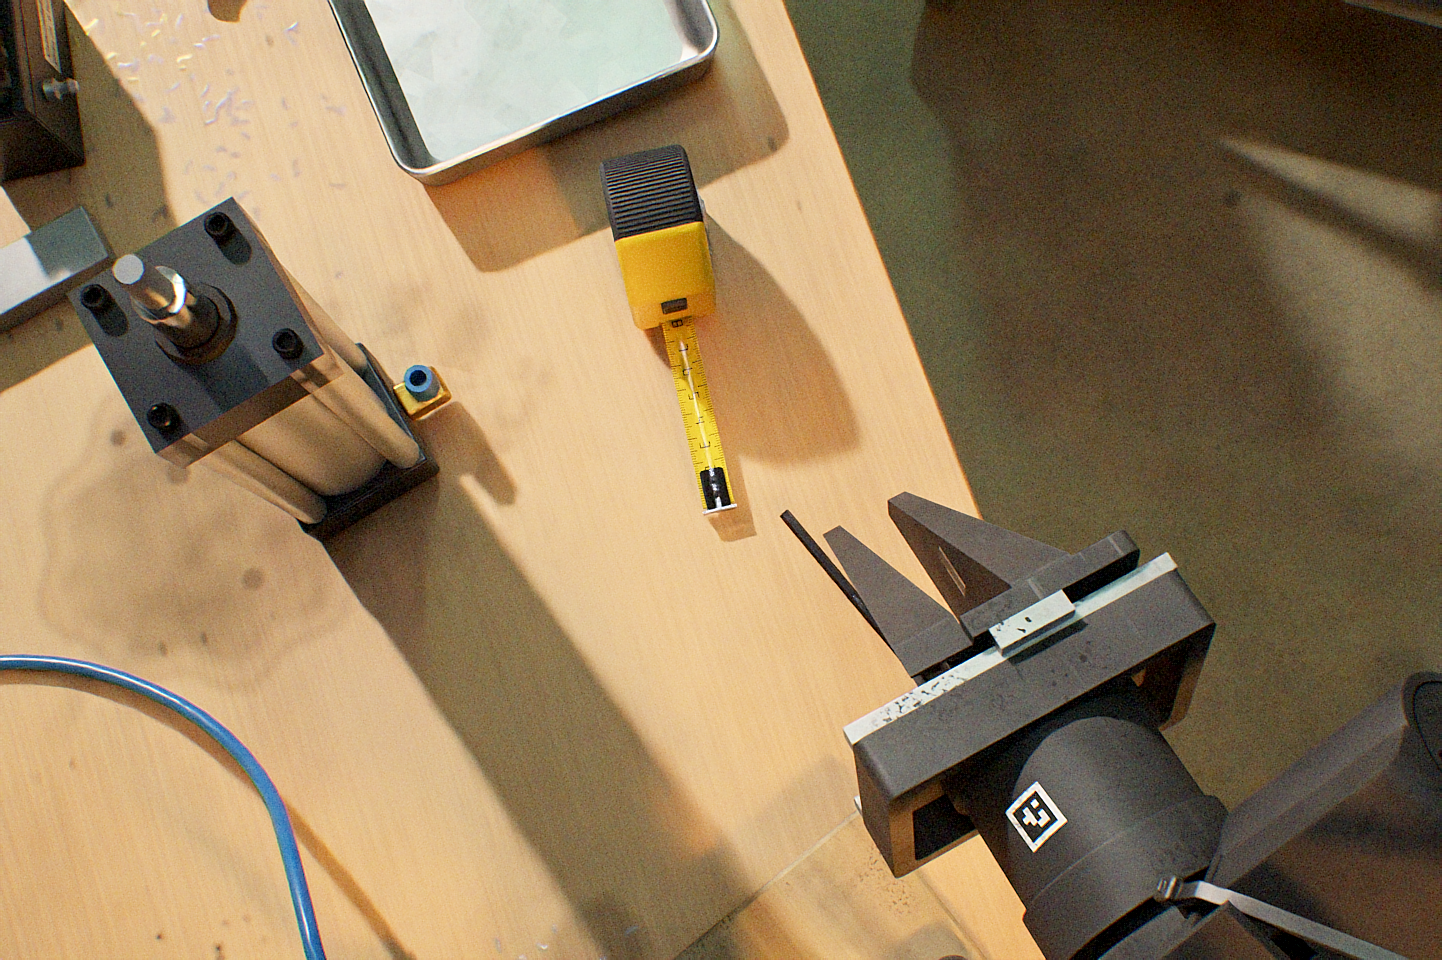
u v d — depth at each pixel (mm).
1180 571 1549
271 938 650
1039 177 1614
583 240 694
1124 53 1633
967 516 508
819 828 654
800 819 654
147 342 493
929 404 681
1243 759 1520
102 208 700
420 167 693
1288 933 366
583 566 672
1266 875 375
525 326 689
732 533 673
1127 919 423
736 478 677
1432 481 1559
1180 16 1639
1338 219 1602
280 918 651
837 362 684
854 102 1630
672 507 675
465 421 683
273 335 493
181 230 499
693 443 671
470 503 677
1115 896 418
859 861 636
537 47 705
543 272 692
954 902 648
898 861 480
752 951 631
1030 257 1601
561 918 650
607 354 686
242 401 490
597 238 694
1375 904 366
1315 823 366
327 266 694
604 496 677
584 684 664
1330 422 1570
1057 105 1626
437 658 667
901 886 634
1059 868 430
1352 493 1559
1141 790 431
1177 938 378
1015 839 441
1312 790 386
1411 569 1546
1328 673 1532
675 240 629
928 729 440
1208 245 1600
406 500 678
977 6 1644
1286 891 374
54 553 676
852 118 1627
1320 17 1636
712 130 701
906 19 1643
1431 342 1581
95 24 714
